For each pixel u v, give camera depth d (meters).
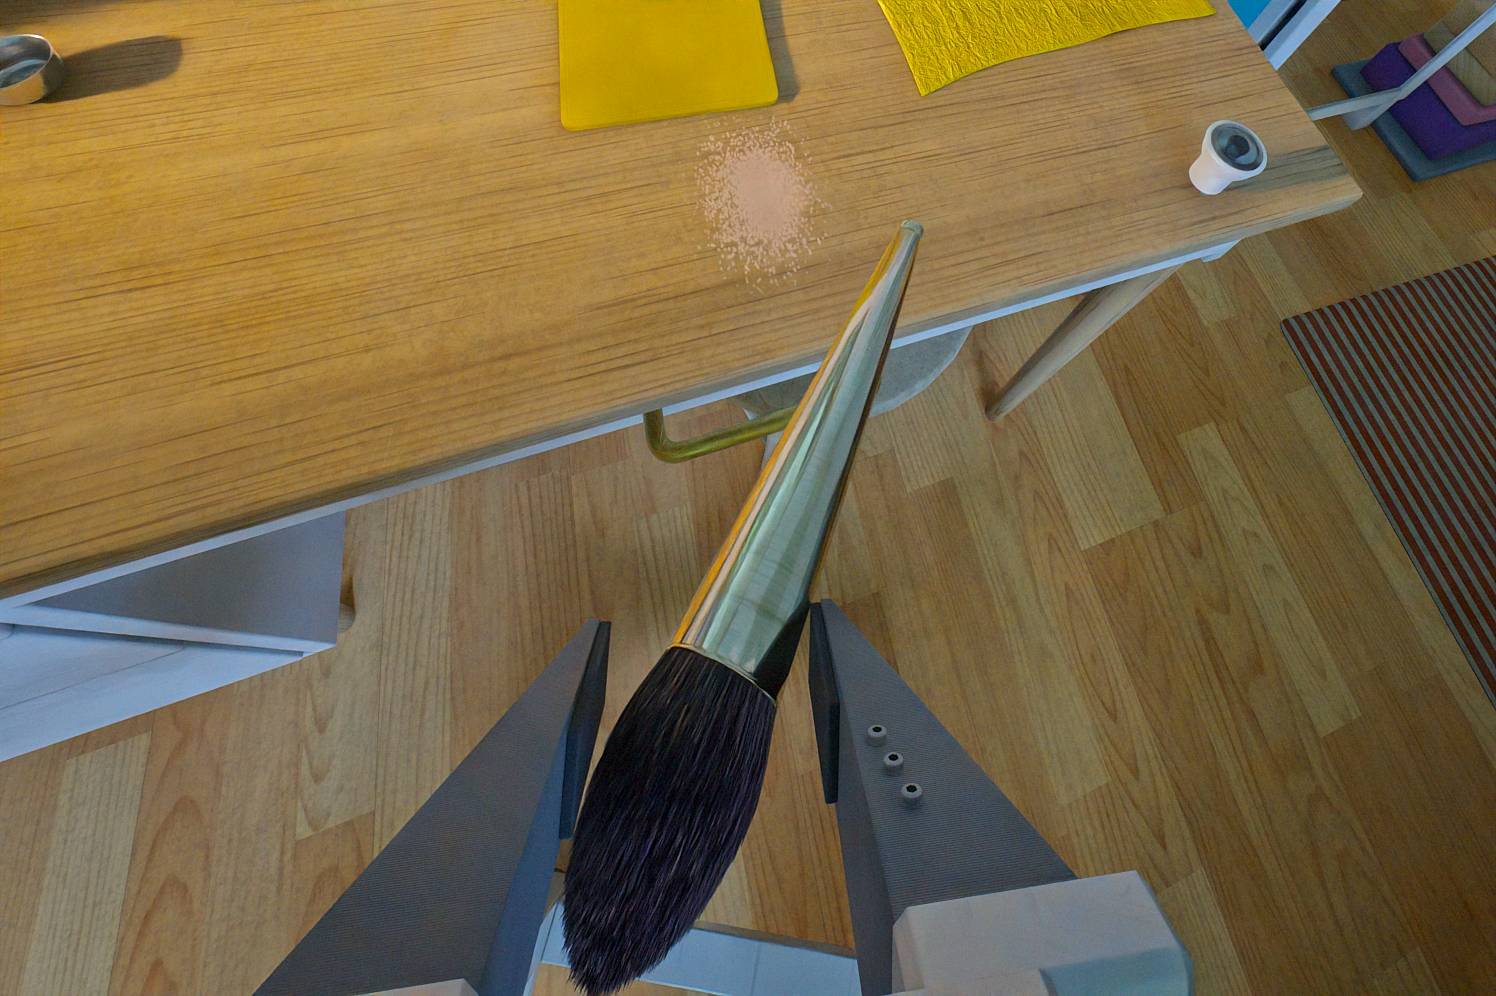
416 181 0.446
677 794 0.129
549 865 0.115
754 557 0.159
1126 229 0.504
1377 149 1.574
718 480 1.033
